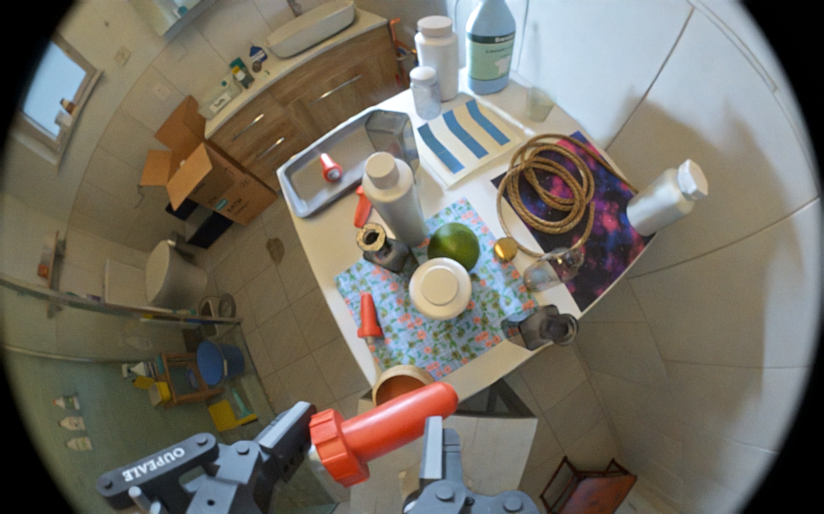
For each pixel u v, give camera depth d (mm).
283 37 795
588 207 333
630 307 524
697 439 209
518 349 309
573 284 312
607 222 321
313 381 1178
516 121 395
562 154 358
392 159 198
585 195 338
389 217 252
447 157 394
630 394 625
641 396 547
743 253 122
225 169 1042
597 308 713
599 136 379
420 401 92
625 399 670
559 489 781
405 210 243
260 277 1385
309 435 86
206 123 816
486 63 342
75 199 469
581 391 931
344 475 66
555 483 802
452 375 317
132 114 564
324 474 1026
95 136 418
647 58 160
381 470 454
